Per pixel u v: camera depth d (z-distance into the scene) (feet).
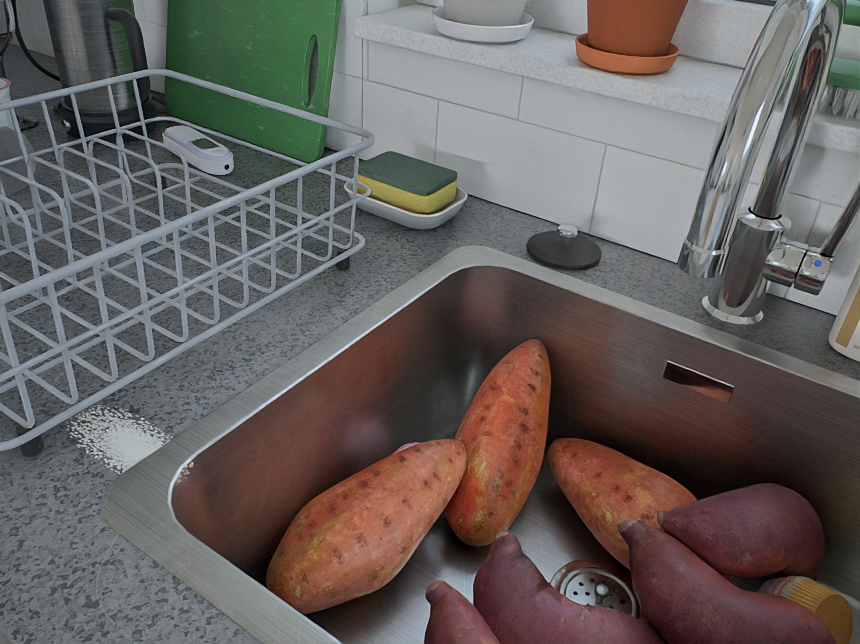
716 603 1.696
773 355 2.006
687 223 2.341
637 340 2.172
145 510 1.444
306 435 1.900
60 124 3.159
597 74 2.231
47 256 2.239
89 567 1.336
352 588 1.866
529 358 2.271
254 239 2.401
